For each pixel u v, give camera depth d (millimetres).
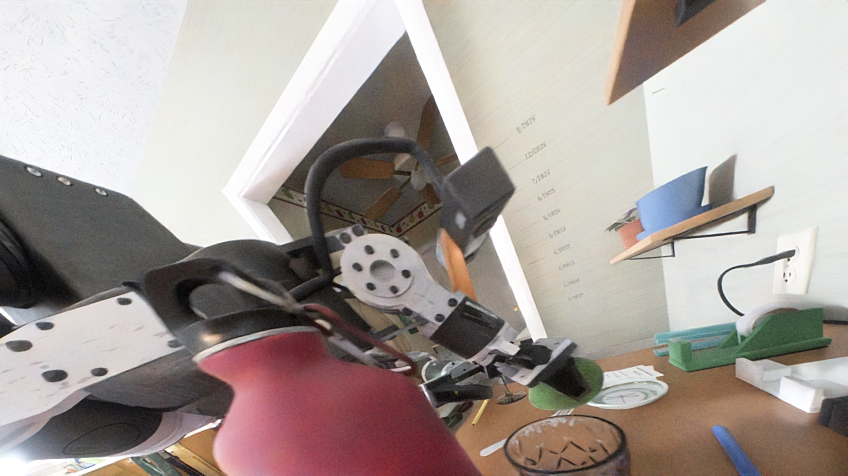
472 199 124
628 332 985
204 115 954
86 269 193
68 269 186
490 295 2779
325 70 774
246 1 732
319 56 750
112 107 942
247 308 72
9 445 96
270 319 68
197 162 1077
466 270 179
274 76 819
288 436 60
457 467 93
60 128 947
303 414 62
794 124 315
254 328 65
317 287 139
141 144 1091
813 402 197
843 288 317
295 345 72
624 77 258
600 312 970
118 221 223
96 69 837
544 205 819
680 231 425
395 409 73
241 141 972
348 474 66
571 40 608
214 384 128
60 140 981
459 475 92
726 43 371
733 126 402
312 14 709
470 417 468
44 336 101
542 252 903
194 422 164
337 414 63
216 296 125
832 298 334
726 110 406
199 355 65
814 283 351
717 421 231
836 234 306
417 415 81
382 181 1873
